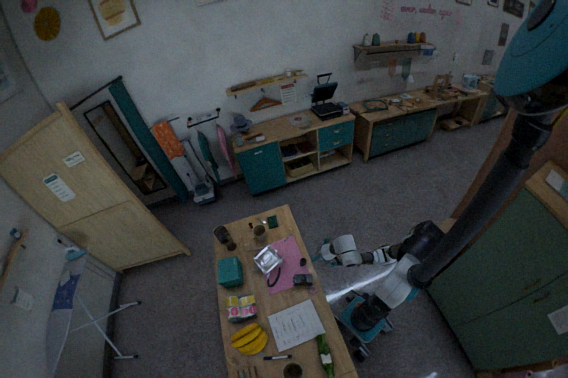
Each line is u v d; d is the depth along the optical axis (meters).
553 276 0.459
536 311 0.528
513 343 0.639
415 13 2.094
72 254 1.424
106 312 1.725
